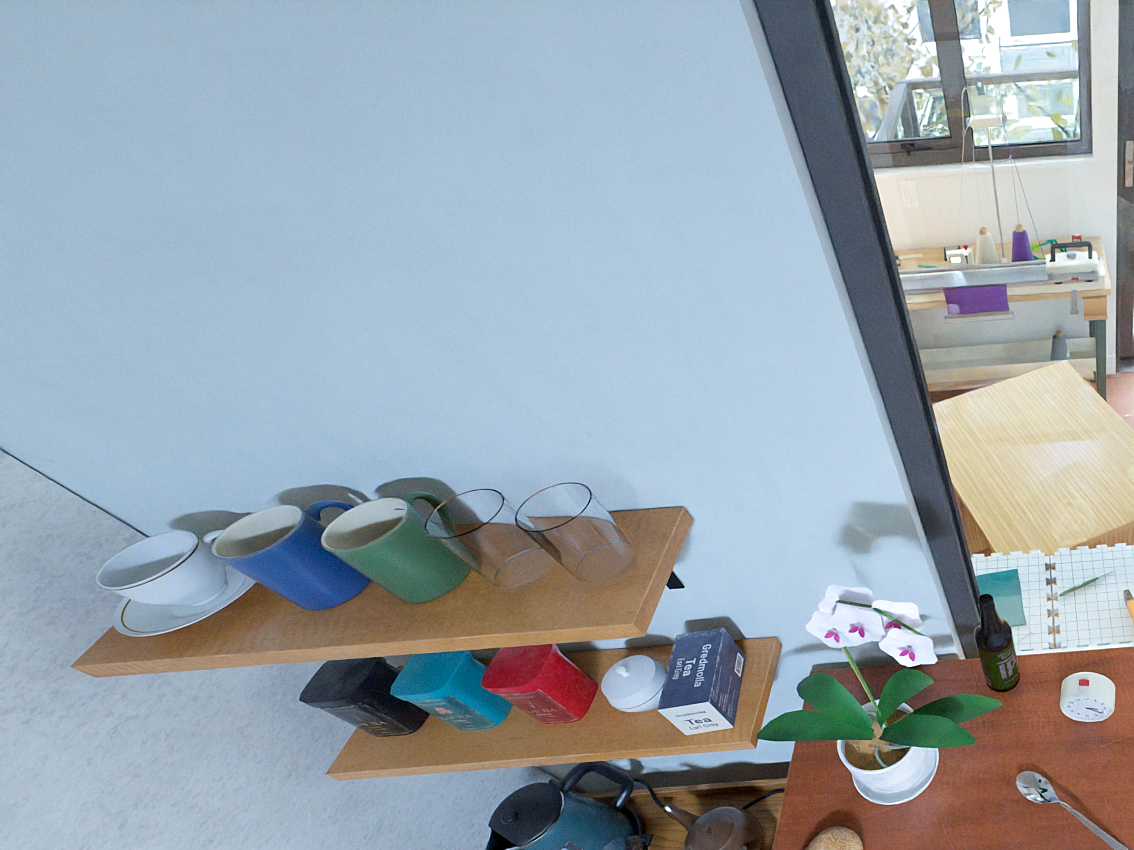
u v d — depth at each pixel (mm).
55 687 743
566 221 579
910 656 665
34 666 729
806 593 1002
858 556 944
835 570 965
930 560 987
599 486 814
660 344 674
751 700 1005
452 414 722
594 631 731
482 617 742
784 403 738
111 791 779
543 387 704
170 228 564
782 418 753
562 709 965
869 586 998
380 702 942
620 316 649
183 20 464
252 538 728
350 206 560
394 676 964
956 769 1006
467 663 942
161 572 711
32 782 721
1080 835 936
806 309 655
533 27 478
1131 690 1079
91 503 785
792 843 946
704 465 799
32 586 732
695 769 1455
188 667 736
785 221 591
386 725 964
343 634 734
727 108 523
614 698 947
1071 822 948
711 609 1017
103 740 776
